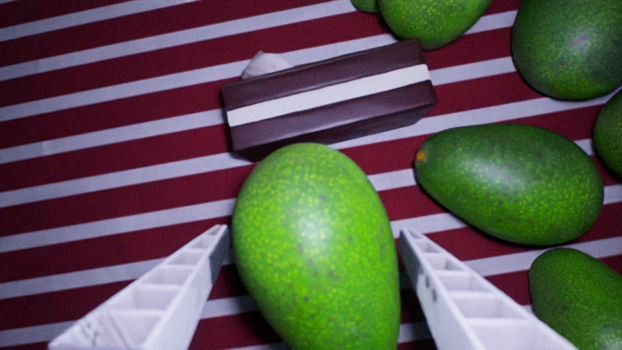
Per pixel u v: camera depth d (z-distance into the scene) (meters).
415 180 0.237
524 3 0.212
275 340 0.230
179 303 0.092
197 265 0.109
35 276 0.248
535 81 0.209
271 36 0.257
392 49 0.195
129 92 0.260
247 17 0.261
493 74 0.242
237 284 0.237
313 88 0.196
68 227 0.251
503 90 0.240
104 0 0.271
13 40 0.273
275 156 0.137
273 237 0.117
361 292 0.117
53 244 0.250
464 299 0.094
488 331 0.083
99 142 0.257
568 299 0.180
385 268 0.124
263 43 0.257
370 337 0.120
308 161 0.129
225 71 0.257
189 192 0.247
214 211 0.244
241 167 0.247
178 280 0.109
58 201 0.254
